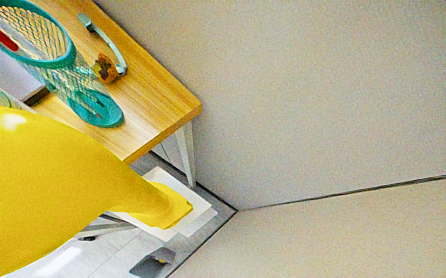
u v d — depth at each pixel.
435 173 0.171
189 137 0.356
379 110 0.148
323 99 0.165
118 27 0.210
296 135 0.226
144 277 0.707
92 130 0.214
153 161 0.867
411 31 0.101
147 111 0.234
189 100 0.252
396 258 0.140
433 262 0.120
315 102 0.172
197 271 0.572
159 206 0.204
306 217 0.316
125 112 0.224
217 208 1.034
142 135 0.235
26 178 0.059
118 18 0.210
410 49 0.108
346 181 0.255
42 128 0.059
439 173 0.169
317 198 0.367
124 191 0.103
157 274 0.790
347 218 0.227
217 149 0.399
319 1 0.110
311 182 0.310
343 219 0.232
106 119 0.216
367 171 0.216
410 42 0.105
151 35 0.206
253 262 0.323
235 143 0.330
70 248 0.788
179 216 0.267
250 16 0.137
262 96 0.199
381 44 0.113
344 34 0.118
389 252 0.148
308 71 0.150
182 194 0.332
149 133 0.238
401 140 0.160
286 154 0.275
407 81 0.122
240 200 0.750
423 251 0.130
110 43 0.201
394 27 0.103
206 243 0.917
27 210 0.065
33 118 0.058
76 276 0.812
